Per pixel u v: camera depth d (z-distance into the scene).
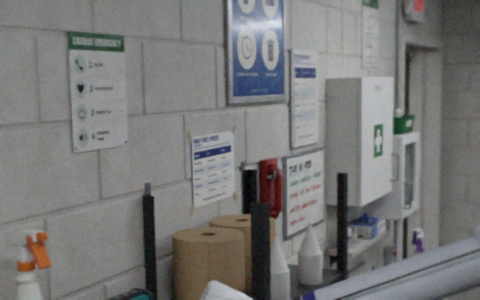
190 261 1.876
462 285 1.376
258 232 1.729
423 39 4.562
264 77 2.510
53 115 1.584
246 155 2.439
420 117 5.178
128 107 1.828
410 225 5.329
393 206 3.535
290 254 2.819
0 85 1.443
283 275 1.941
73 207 1.664
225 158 2.301
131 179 1.853
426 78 5.137
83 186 1.686
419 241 3.239
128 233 1.853
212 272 1.867
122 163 1.816
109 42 1.740
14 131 1.486
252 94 2.432
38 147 1.547
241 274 1.921
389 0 3.887
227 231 1.984
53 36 1.576
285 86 2.665
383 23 3.807
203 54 2.150
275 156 2.648
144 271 1.925
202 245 1.858
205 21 2.153
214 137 2.230
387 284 1.396
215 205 2.258
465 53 5.041
